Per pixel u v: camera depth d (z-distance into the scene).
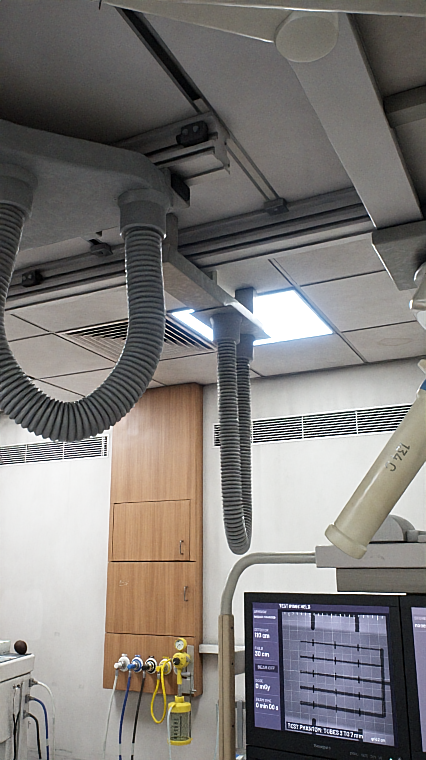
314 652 1.671
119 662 3.673
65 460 4.358
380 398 3.532
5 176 1.429
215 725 3.501
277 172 1.846
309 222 1.952
